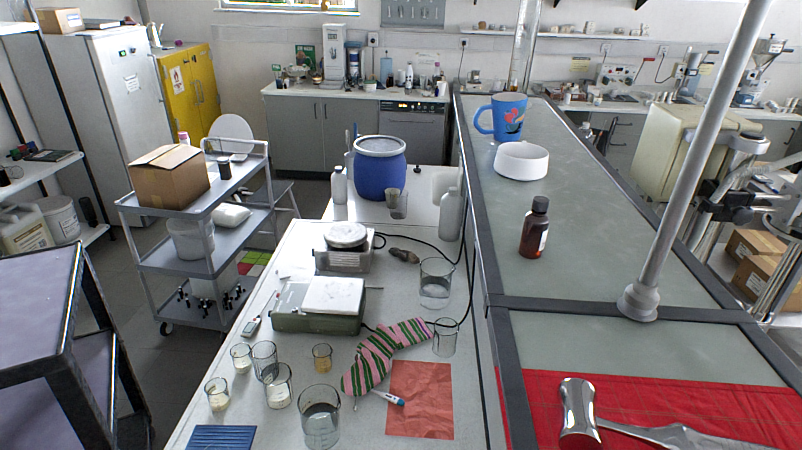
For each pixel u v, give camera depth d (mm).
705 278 634
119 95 3063
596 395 423
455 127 3882
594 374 478
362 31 4178
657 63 4183
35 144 2964
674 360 501
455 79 4351
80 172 3287
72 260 1369
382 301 1476
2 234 2566
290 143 4172
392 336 1285
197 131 4183
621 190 895
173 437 1030
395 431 1061
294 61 4405
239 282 2734
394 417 1094
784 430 425
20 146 2863
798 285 2396
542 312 566
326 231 1609
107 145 3158
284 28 4212
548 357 500
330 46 4044
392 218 1969
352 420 1085
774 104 3816
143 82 3314
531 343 518
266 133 4814
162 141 3600
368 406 1121
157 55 3629
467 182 909
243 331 1315
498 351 501
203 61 4220
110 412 1334
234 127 3662
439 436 1053
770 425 429
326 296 1325
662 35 4060
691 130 915
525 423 422
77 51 2833
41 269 1330
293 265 1640
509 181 919
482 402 1141
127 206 2064
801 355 2531
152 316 2666
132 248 2204
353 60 4145
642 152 1082
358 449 1020
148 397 2169
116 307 2726
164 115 3607
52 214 2919
